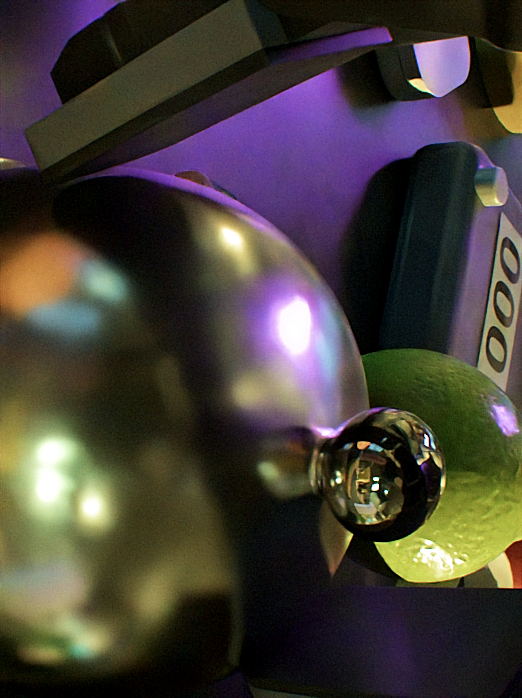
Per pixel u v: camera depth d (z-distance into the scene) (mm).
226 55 75
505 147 312
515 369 261
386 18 62
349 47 80
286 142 210
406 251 241
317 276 110
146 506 87
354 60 232
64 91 97
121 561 88
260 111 202
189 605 92
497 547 185
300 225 215
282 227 210
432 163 245
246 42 73
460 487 176
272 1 68
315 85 219
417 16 60
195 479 89
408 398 184
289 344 97
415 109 258
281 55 73
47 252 95
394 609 107
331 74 224
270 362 94
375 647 100
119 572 88
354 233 234
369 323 241
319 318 103
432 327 228
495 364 248
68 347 89
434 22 59
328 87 223
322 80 221
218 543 91
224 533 91
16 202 103
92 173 108
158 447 88
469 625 95
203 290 93
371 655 99
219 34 74
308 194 217
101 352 88
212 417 90
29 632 93
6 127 151
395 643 99
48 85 157
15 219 100
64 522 87
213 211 103
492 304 245
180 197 104
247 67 74
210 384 90
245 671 107
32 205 102
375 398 187
